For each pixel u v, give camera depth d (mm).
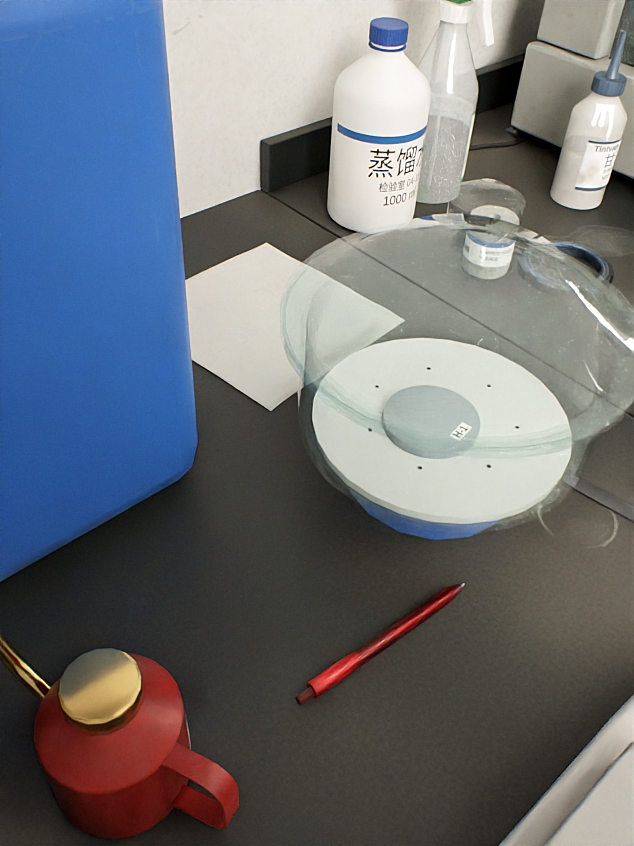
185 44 781
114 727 373
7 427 444
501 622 528
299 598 534
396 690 489
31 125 359
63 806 410
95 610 520
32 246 393
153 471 554
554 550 574
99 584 534
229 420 656
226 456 626
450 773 454
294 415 664
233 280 803
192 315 755
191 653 500
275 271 818
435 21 1005
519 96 1030
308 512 588
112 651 392
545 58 979
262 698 481
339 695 485
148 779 387
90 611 519
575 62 954
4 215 374
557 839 357
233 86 847
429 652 509
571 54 963
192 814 417
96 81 369
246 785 443
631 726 414
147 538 564
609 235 907
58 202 389
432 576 552
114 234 422
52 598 525
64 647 499
